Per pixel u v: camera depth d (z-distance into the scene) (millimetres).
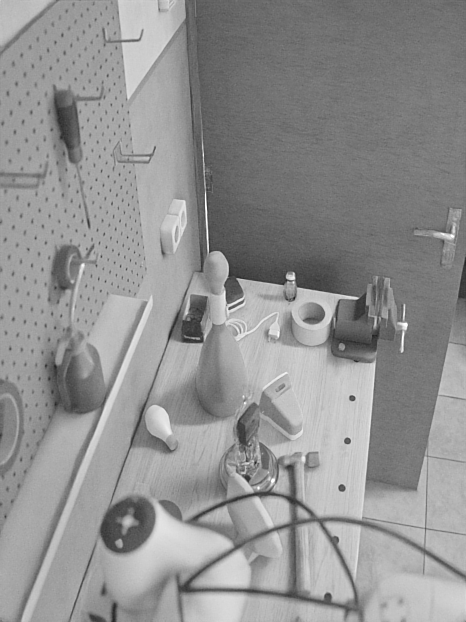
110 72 1187
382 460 2452
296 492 1459
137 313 1266
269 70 1754
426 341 2093
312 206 1950
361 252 1986
